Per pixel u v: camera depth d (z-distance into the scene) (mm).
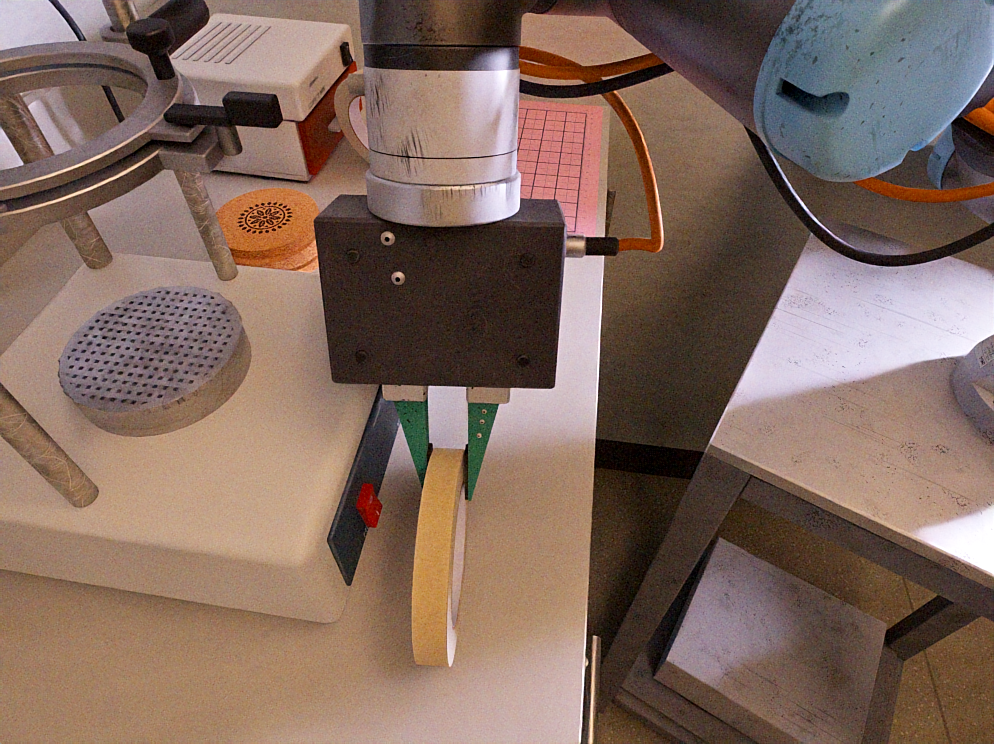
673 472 1429
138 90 288
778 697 901
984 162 418
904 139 174
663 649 1041
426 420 327
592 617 1223
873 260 293
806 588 1008
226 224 577
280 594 333
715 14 180
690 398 1233
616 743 1079
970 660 1168
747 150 835
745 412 498
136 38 247
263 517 309
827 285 600
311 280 427
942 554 422
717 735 957
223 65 629
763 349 544
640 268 1011
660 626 1066
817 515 469
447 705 348
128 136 233
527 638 372
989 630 1205
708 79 194
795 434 484
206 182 695
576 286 581
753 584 1012
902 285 601
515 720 343
